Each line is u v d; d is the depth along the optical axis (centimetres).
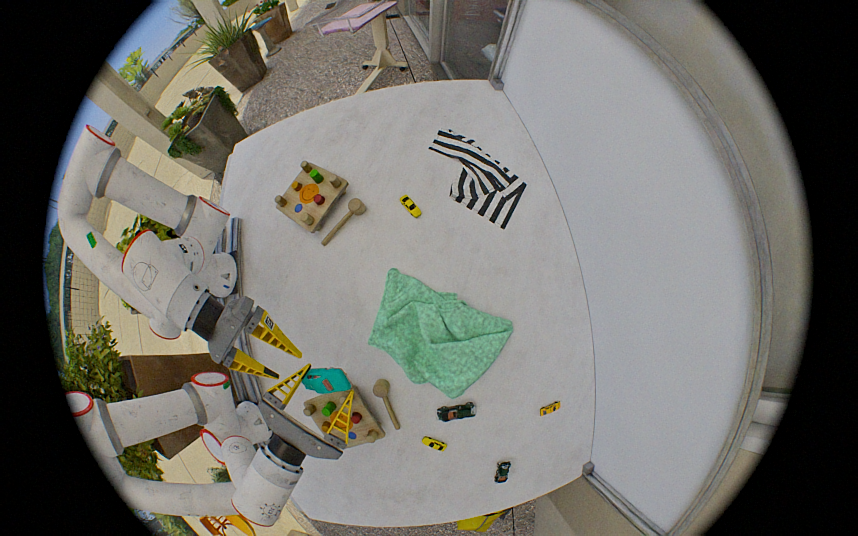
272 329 24.4
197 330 17.6
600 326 51.3
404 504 45.8
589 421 50.8
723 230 12.2
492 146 63.5
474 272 57.6
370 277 57.0
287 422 23.4
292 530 84.1
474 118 65.3
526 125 64.3
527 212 60.4
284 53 172.4
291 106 150.2
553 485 46.5
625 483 25.8
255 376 50.5
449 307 52.9
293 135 63.9
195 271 24.8
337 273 56.9
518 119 65.9
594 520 32.4
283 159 62.2
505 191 60.7
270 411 23.3
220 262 47.1
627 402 37.1
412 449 50.0
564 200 58.8
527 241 59.1
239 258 56.3
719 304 13.9
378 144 62.9
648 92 17.5
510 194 60.7
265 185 60.8
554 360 54.3
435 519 44.4
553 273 57.9
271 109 150.7
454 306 52.3
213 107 84.2
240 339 50.7
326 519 42.1
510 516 99.6
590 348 54.8
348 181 60.9
